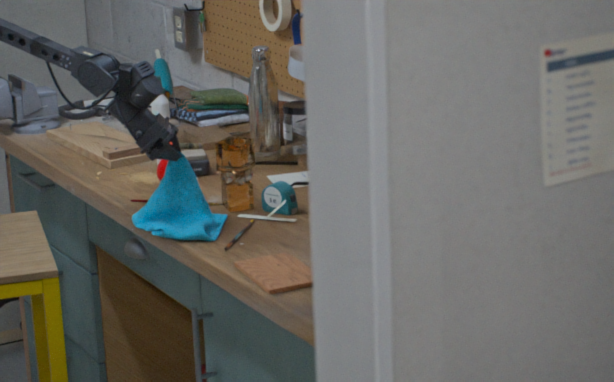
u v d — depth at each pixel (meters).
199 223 3.051
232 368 3.037
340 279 1.505
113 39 4.720
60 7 4.834
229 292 2.852
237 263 2.868
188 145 3.628
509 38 1.459
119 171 3.513
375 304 1.456
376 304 1.456
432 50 1.417
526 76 1.481
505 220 1.511
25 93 3.827
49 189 3.794
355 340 1.501
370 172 1.418
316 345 1.575
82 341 3.787
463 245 1.492
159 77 3.637
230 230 3.082
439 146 1.448
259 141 3.508
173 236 3.018
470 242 1.495
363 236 1.451
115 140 3.701
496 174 1.491
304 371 2.766
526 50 1.473
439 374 1.516
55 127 3.882
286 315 2.663
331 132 1.467
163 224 3.069
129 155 3.562
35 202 3.906
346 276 1.493
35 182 3.878
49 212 3.826
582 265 1.578
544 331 1.573
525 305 1.552
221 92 3.939
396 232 1.447
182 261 3.015
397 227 1.446
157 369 3.799
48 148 3.725
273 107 3.492
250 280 2.805
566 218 1.551
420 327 1.489
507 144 1.489
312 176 1.516
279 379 2.861
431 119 1.436
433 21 1.410
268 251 2.953
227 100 3.864
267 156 3.516
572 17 1.492
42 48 3.048
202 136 3.709
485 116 1.467
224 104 3.876
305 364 2.757
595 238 1.578
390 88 1.403
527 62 1.477
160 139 3.042
